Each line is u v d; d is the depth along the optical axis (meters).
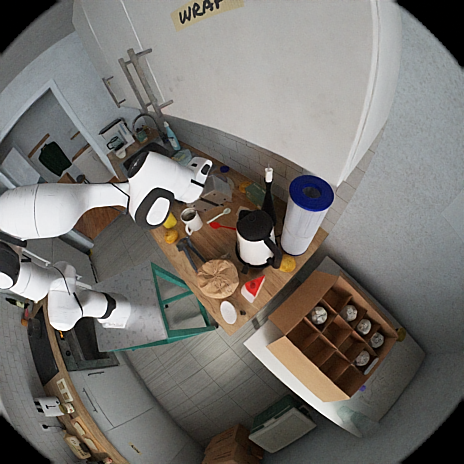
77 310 0.415
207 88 0.192
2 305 0.558
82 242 2.004
